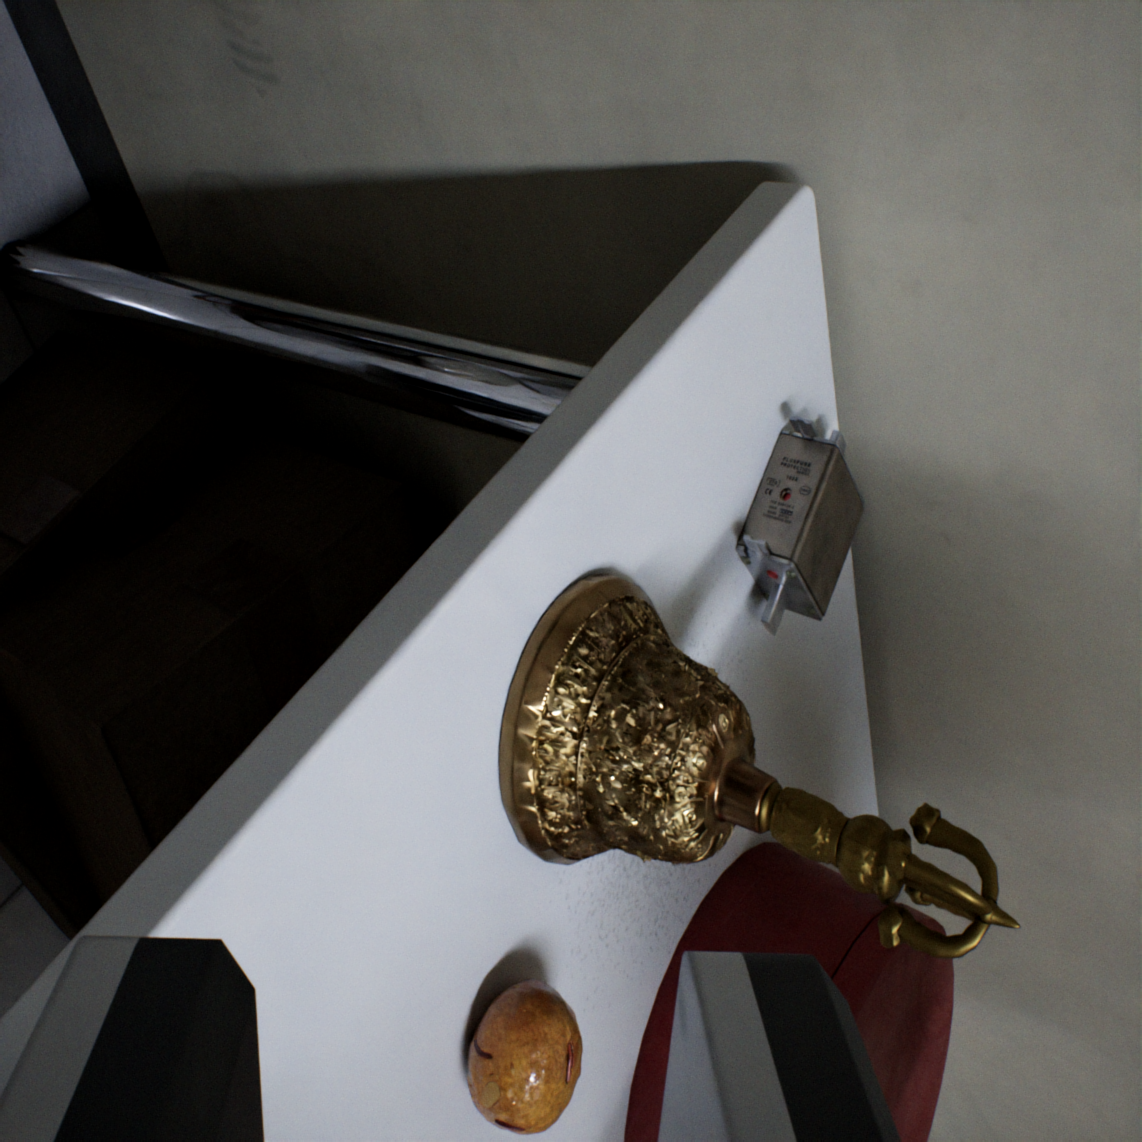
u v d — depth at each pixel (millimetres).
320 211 746
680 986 60
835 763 602
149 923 289
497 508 371
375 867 343
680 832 360
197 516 777
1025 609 532
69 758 693
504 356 551
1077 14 382
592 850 396
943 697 599
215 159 799
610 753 365
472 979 392
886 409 524
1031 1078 731
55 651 680
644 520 420
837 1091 51
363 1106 360
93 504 771
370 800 336
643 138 534
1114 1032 651
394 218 697
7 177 912
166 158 845
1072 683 536
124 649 667
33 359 947
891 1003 489
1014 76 407
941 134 436
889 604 589
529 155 590
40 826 786
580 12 520
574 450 382
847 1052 53
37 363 938
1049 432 474
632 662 376
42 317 954
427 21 588
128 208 930
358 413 856
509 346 559
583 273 611
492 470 774
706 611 467
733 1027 54
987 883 316
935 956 317
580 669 374
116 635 680
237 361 716
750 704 513
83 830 761
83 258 841
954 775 626
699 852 368
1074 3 381
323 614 718
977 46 410
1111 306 428
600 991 459
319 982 334
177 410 807
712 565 464
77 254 854
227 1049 52
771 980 57
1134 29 374
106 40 812
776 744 542
